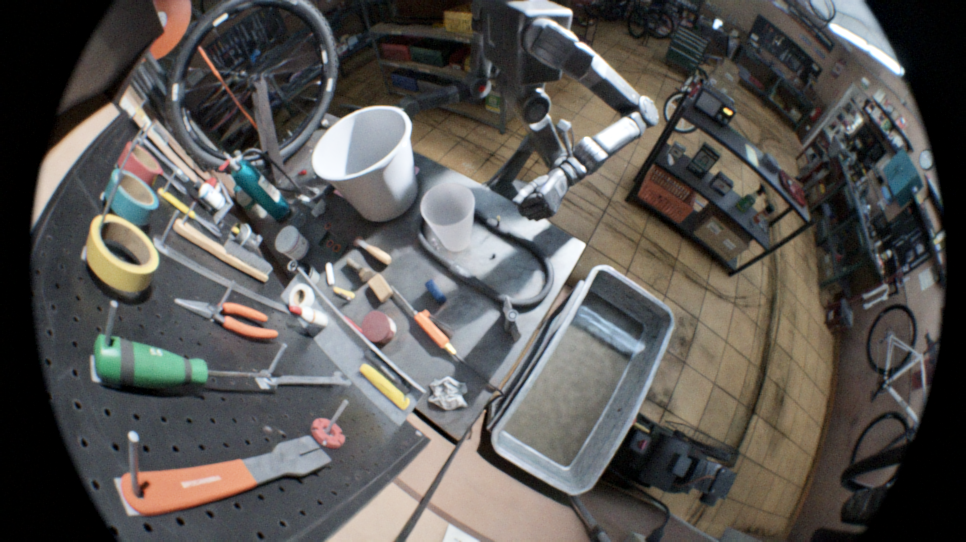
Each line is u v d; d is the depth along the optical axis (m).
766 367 1.284
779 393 1.174
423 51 1.821
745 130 2.474
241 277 0.383
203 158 0.524
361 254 0.724
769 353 1.323
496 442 0.555
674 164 1.417
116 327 0.058
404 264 0.709
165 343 0.112
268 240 0.758
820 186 1.740
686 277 1.612
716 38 3.063
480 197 0.790
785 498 0.719
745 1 1.817
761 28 2.014
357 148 0.712
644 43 3.437
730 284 1.576
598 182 1.940
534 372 0.618
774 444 1.006
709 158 1.216
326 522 0.119
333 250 0.725
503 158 2.042
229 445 0.109
